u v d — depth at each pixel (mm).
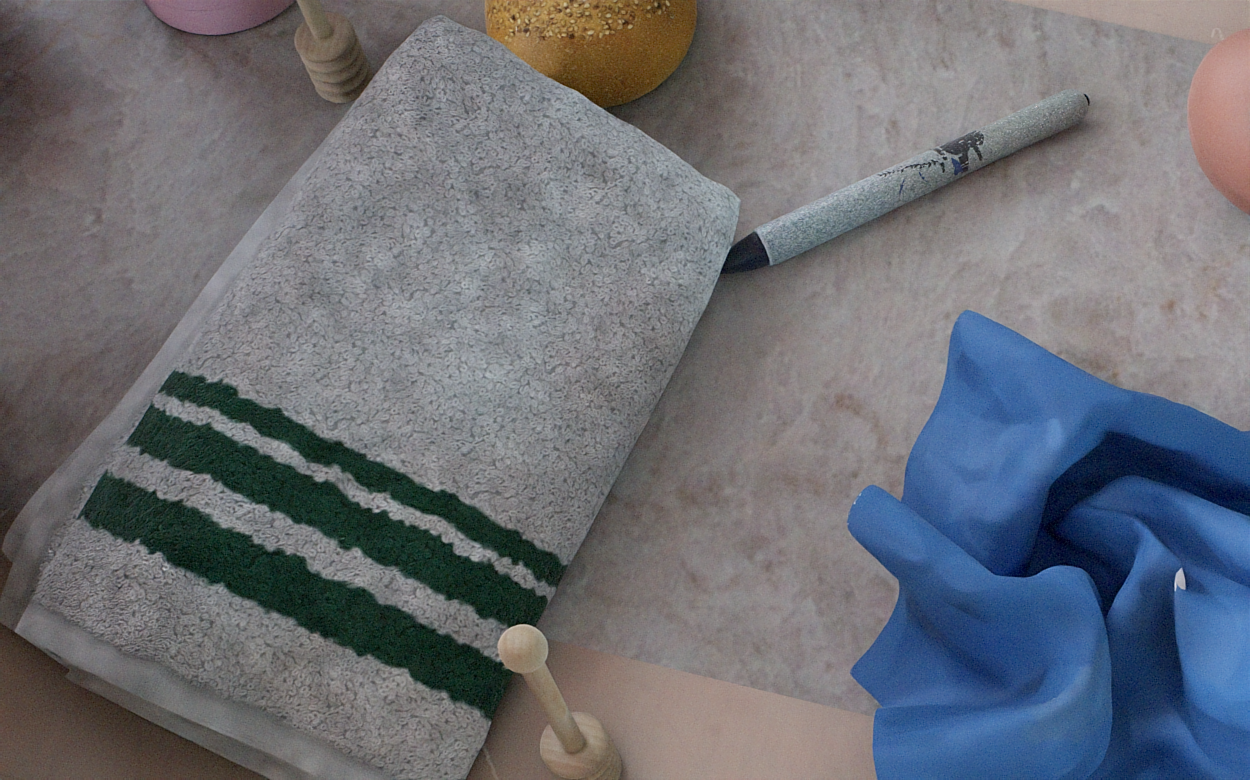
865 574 587
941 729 510
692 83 639
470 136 561
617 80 618
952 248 620
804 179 628
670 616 583
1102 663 508
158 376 583
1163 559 538
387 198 556
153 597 531
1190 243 621
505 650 463
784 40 644
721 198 595
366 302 549
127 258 620
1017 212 624
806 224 608
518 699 575
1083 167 629
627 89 622
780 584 586
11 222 625
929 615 534
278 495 538
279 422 541
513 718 573
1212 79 584
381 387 547
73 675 570
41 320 614
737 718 573
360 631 541
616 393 576
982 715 509
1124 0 651
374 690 544
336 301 547
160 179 629
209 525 533
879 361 608
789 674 578
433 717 550
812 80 639
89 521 550
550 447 564
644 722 573
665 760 570
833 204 609
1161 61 642
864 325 612
